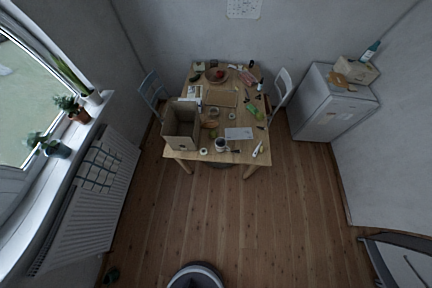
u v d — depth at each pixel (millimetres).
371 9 887
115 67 1242
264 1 987
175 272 1165
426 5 804
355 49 1173
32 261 658
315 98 1333
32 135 612
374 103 1067
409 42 856
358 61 1119
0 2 548
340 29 1055
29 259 647
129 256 1224
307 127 1507
